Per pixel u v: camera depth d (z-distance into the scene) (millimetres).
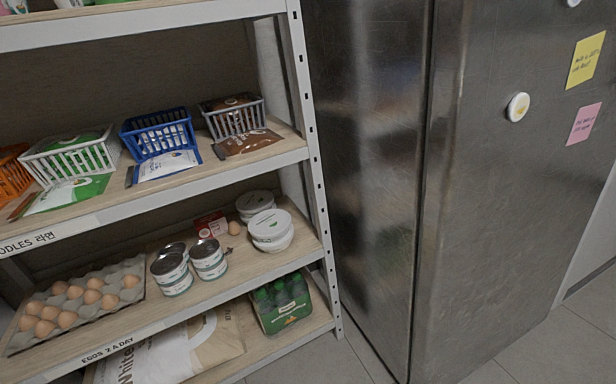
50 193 573
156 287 815
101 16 451
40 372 651
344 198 842
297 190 1213
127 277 785
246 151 677
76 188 582
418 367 766
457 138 425
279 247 847
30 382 645
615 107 601
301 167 1175
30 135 768
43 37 433
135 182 605
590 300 1119
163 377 880
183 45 834
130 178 622
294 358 1084
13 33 418
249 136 704
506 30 379
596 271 1115
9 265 839
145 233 997
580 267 1004
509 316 850
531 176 566
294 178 1182
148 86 837
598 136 622
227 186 1070
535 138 517
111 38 759
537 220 662
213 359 923
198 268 783
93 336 702
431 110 439
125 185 594
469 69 379
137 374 885
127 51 784
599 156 666
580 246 917
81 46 740
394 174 578
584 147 614
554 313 1095
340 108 689
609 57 513
